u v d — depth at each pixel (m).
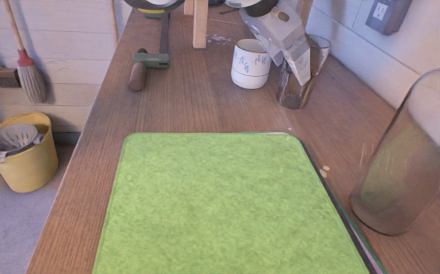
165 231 0.312
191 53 0.746
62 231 0.310
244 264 0.290
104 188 0.362
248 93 0.599
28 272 0.273
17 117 1.506
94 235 0.309
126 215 0.324
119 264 0.278
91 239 0.305
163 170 0.386
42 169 1.430
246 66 0.579
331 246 0.315
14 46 1.365
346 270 0.295
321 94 0.625
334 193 0.391
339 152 0.465
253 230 0.322
